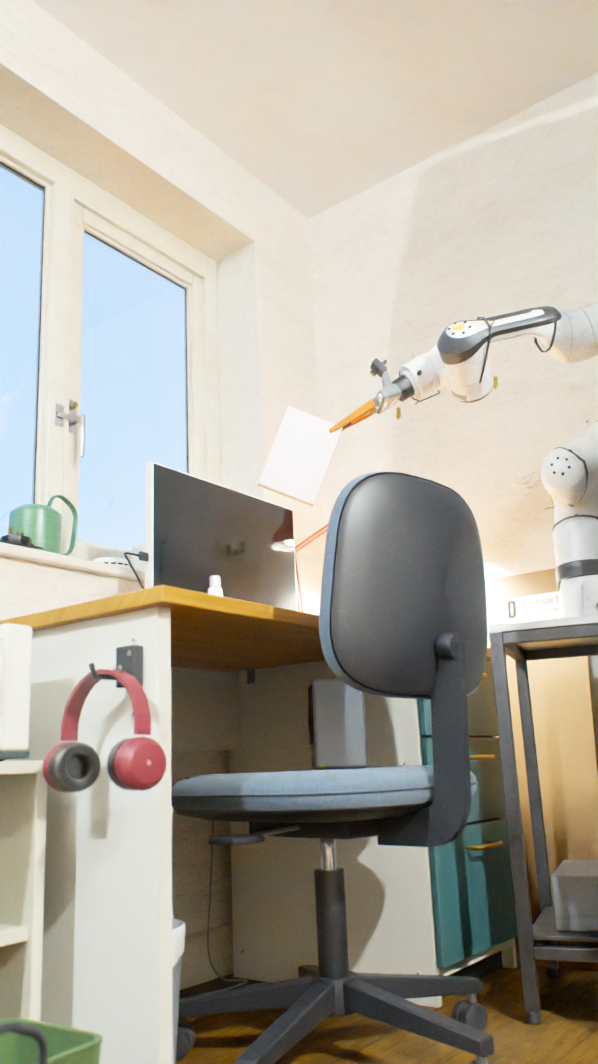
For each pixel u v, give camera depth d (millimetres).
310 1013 1326
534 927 1672
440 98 2480
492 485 2393
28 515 1906
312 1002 1343
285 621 1450
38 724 1385
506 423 2399
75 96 2177
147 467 1930
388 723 1865
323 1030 1575
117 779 1141
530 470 2331
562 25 2248
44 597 1823
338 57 2322
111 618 1319
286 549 2272
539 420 2339
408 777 1340
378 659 1305
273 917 1964
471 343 1757
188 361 2643
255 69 2352
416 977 1501
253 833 1362
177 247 2659
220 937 2030
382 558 1328
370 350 2739
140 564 2176
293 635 1599
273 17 2191
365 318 2773
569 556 1839
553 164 2446
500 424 2410
